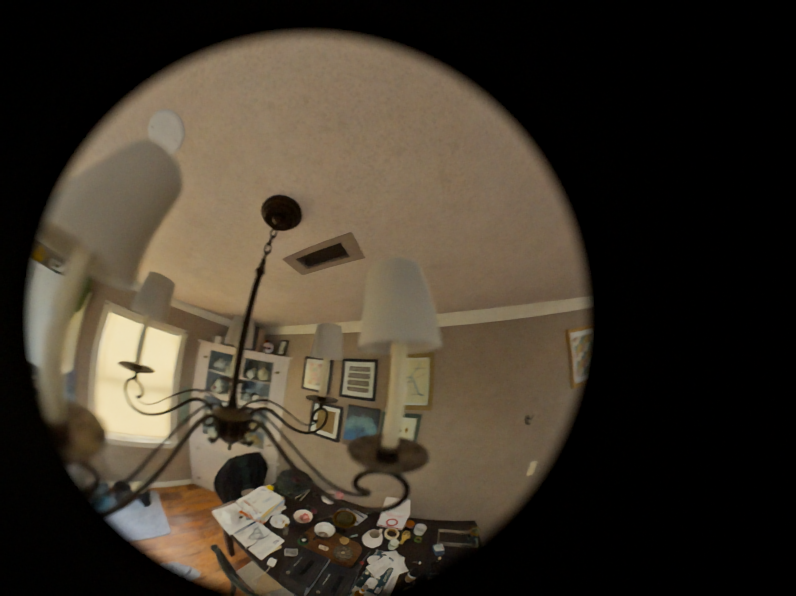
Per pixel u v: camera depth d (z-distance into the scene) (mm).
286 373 1625
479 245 308
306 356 1526
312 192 332
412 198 279
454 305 742
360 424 988
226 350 1609
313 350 453
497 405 443
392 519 396
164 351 1219
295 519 515
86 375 407
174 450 103
